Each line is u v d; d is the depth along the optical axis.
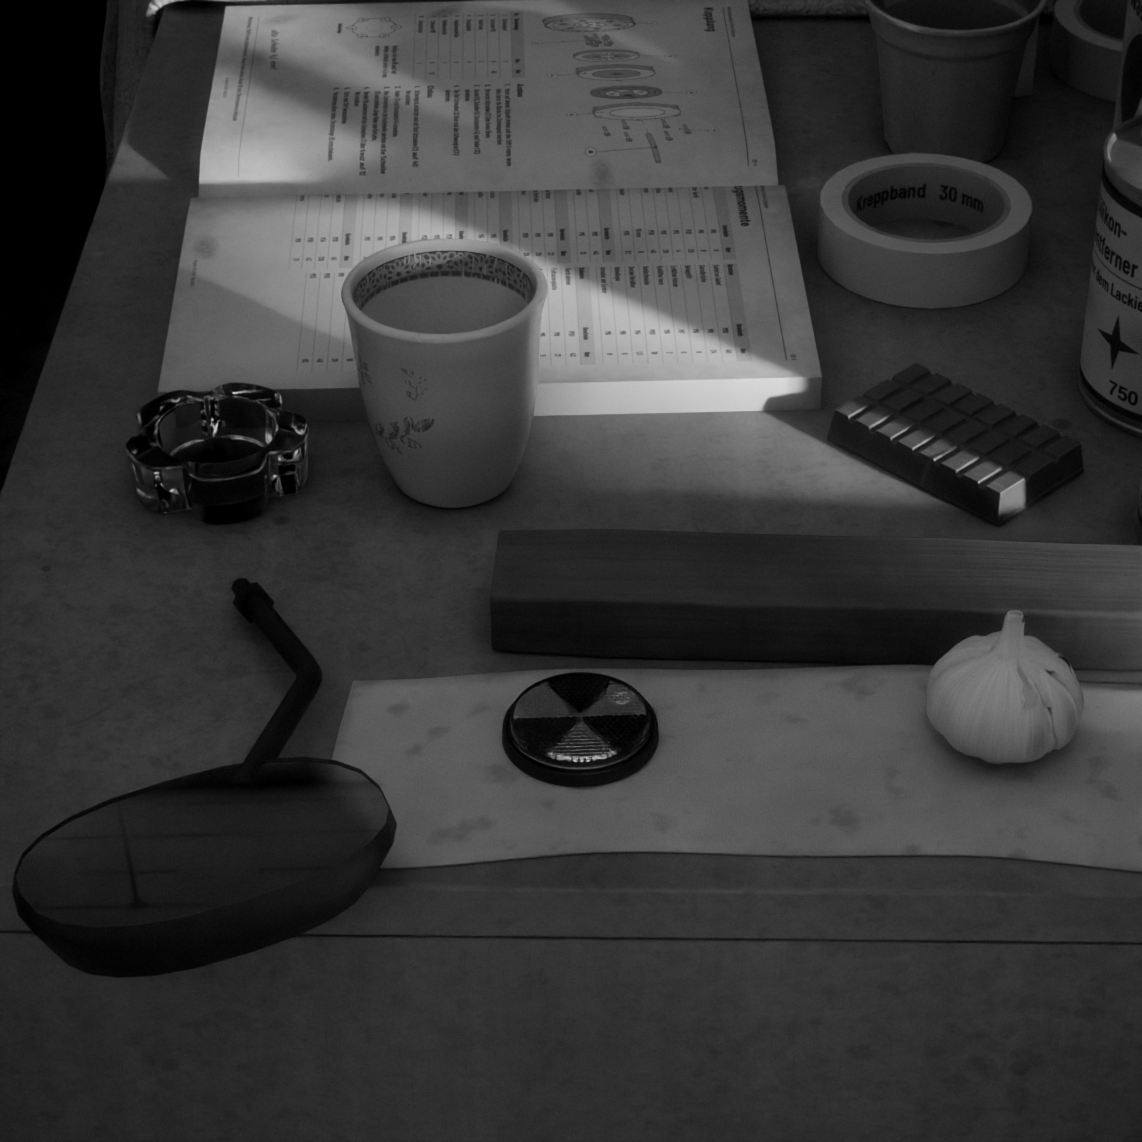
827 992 1.027
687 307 1.299
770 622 1.093
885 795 1.037
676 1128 1.071
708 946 1.015
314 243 1.351
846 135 1.477
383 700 1.087
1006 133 1.477
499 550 1.120
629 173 1.433
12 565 1.165
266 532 1.183
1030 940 1.009
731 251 1.341
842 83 1.527
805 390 1.252
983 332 1.311
